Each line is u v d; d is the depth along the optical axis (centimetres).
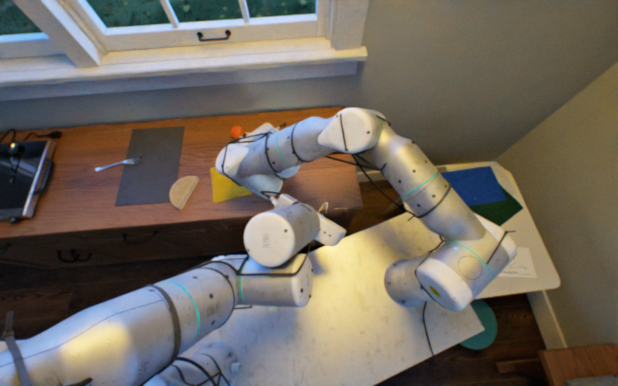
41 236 101.8
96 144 114.3
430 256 62.1
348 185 105.5
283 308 92.3
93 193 105.5
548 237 151.7
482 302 141.7
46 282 175.2
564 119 136.9
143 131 116.2
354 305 92.4
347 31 87.3
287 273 47.9
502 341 159.0
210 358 74.9
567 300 143.5
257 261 48.2
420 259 69.6
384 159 63.2
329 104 121.3
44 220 101.4
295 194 104.3
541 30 95.2
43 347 24.9
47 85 96.7
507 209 137.4
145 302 32.4
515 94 126.0
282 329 89.8
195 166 109.6
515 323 162.6
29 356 23.7
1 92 97.8
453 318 90.5
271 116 118.9
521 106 134.8
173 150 112.3
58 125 118.7
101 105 110.1
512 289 123.4
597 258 126.7
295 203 64.3
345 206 102.1
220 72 98.0
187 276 41.2
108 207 103.1
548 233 151.5
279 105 119.1
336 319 90.8
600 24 95.1
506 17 89.5
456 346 158.3
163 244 133.4
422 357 86.2
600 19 93.2
